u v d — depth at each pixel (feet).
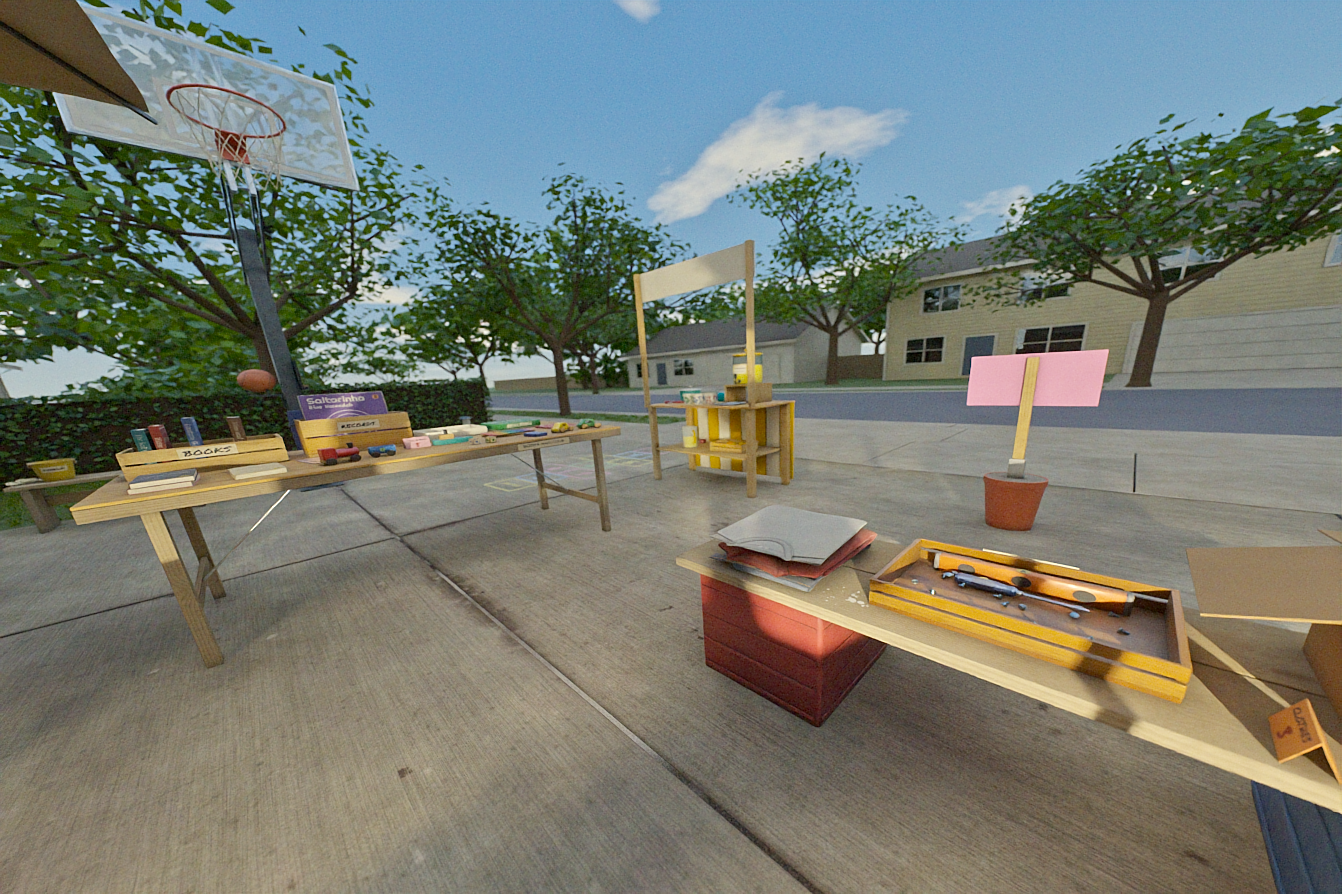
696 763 3.028
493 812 2.760
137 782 3.122
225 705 3.858
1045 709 3.324
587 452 16.174
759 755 3.063
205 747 3.404
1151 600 2.614
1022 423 6.524
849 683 3.562
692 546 6.834
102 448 15.962
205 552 5.789
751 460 8.991
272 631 5.033
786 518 3.947
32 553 8.233
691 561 3.751
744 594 3.457
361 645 4.657
